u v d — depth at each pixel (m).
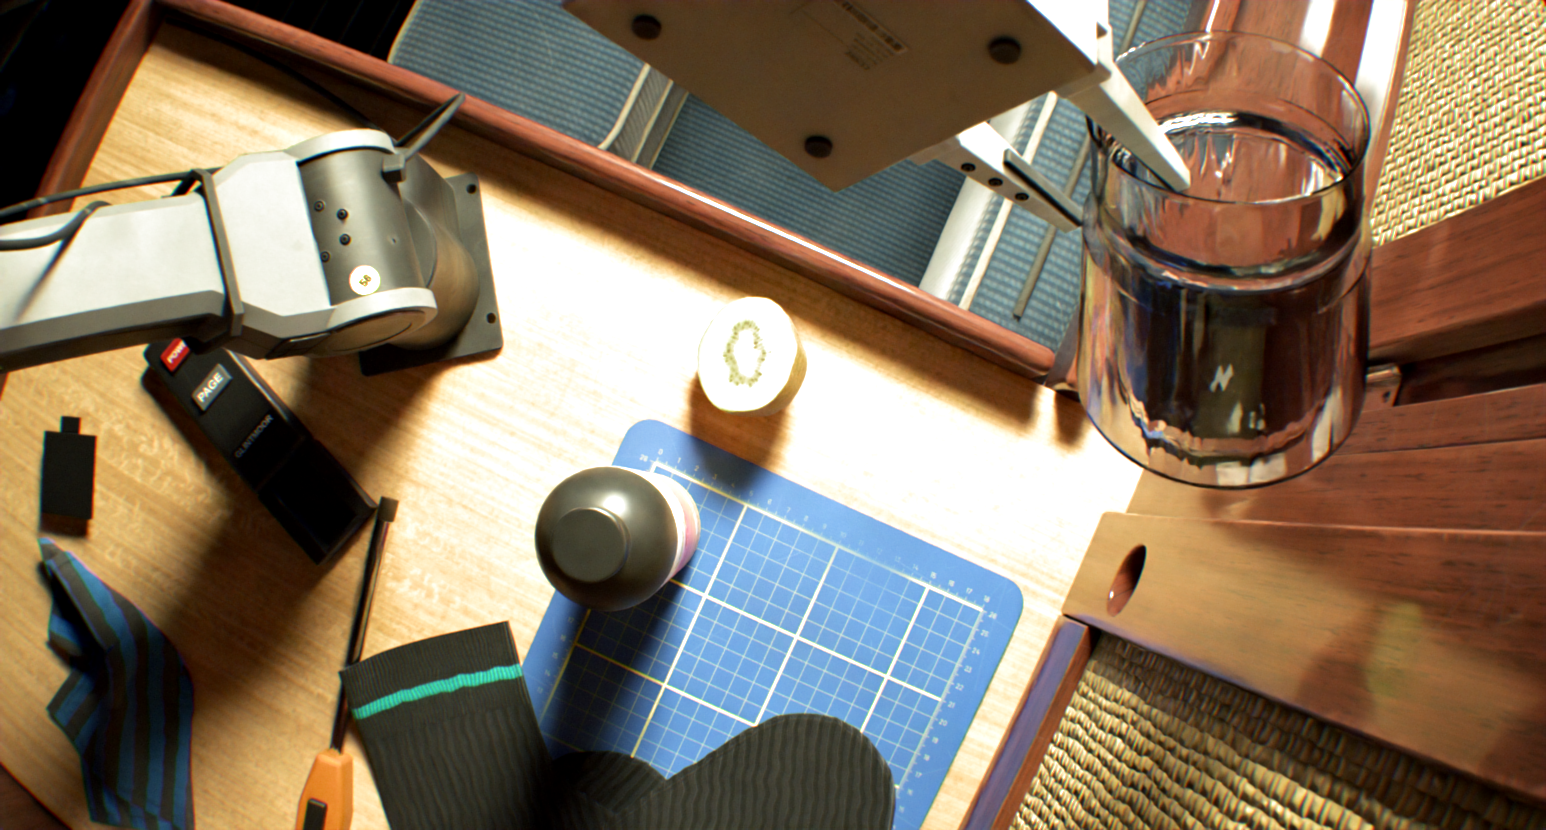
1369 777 0.253
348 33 1.568
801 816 0.591
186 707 0.598
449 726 0.597
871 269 0.587
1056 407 0.611
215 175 0.439
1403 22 0.530
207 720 0.601
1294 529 0.349
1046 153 0.708
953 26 0.220
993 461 0.610
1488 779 0.190
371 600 0.592
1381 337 0.446
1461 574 0.239
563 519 0.396
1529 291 0.328
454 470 0.610
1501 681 0.202
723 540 0.605
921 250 1.110
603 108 0.884
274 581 0.606
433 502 0.609
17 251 0.363
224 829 0.597
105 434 0.612
